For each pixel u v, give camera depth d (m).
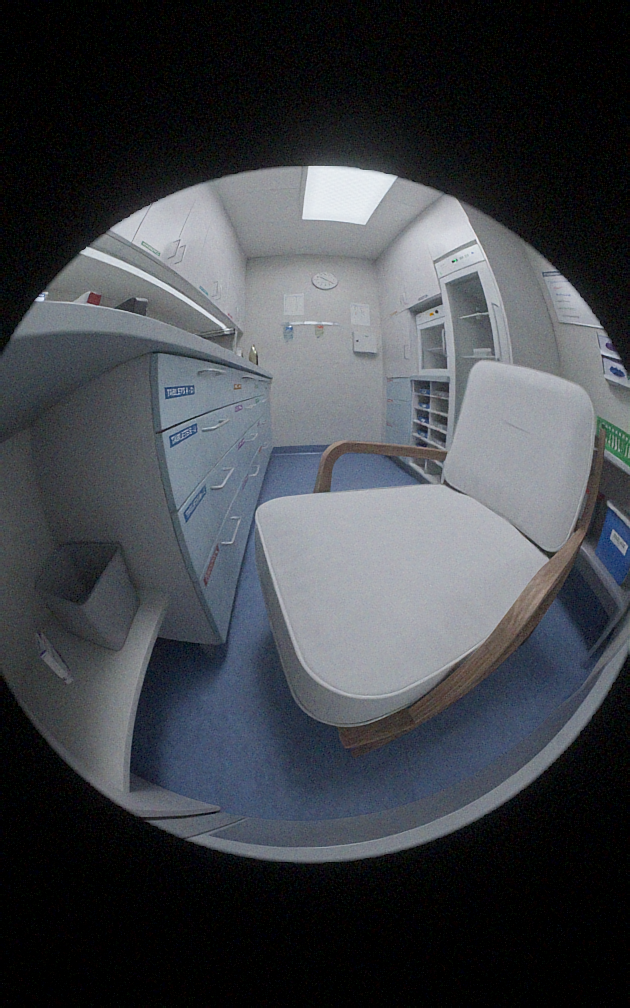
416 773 0.302
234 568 0.887
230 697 0.585
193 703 0.539
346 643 0.280
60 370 0.141
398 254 1.142
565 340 0.407
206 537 0.622
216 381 0.676
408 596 0.333
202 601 0.573
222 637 0.648
